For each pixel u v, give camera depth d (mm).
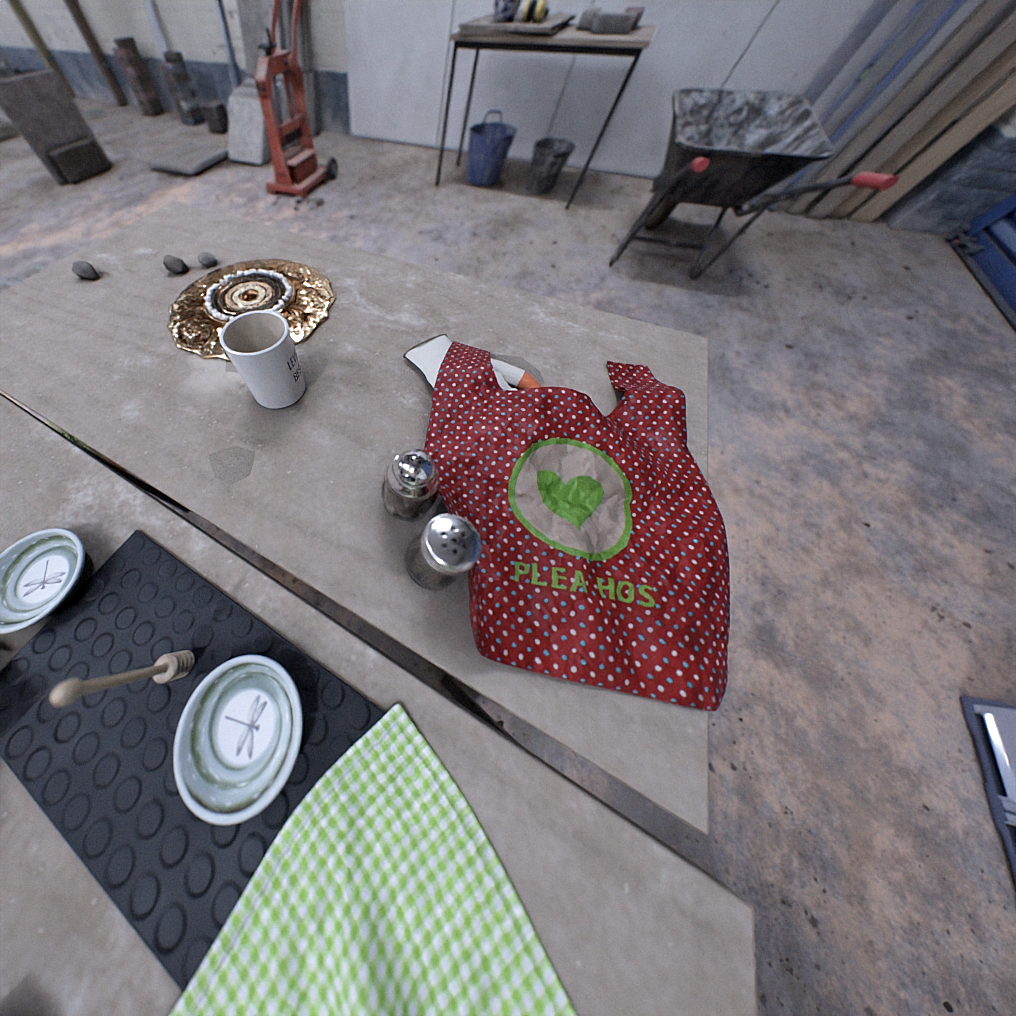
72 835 203
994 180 1701
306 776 214
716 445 1195
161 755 222
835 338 1478
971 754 739
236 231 638
